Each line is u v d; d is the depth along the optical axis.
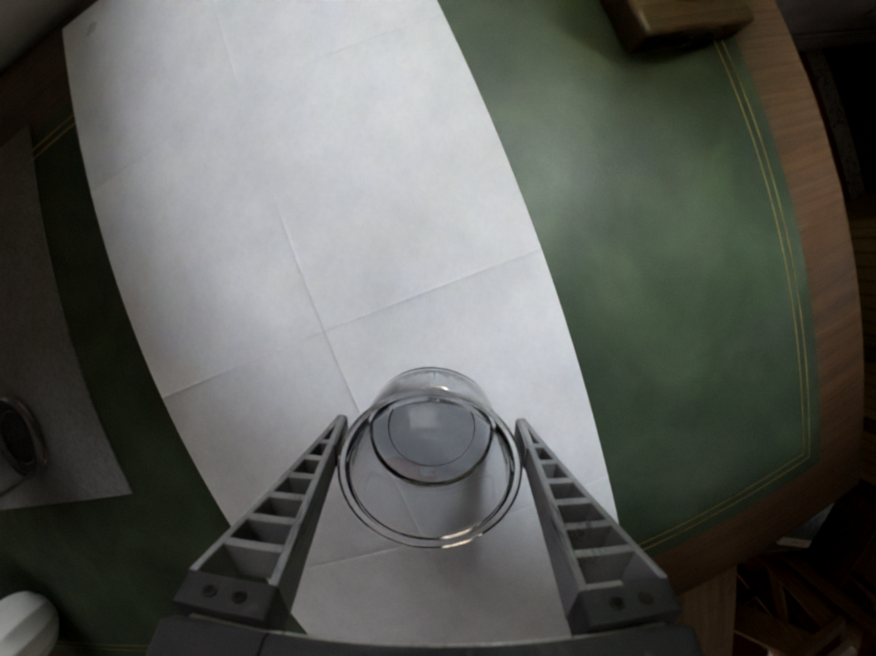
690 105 0.203
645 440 0.237
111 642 0.280
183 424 0.235
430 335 0.225
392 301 0.222
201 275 0.220
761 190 0.211
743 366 0.229
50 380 0.229
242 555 0.108
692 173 0.210
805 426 0.238
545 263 0.219
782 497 0.248
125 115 0.202
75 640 0.284
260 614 0.084
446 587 0.254
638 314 0.224
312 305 0.223
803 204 0.212
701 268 0.219
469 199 0.214
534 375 0.229
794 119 0.202
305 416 0.233
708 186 0.211
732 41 0.194
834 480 0.248
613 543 0.118
